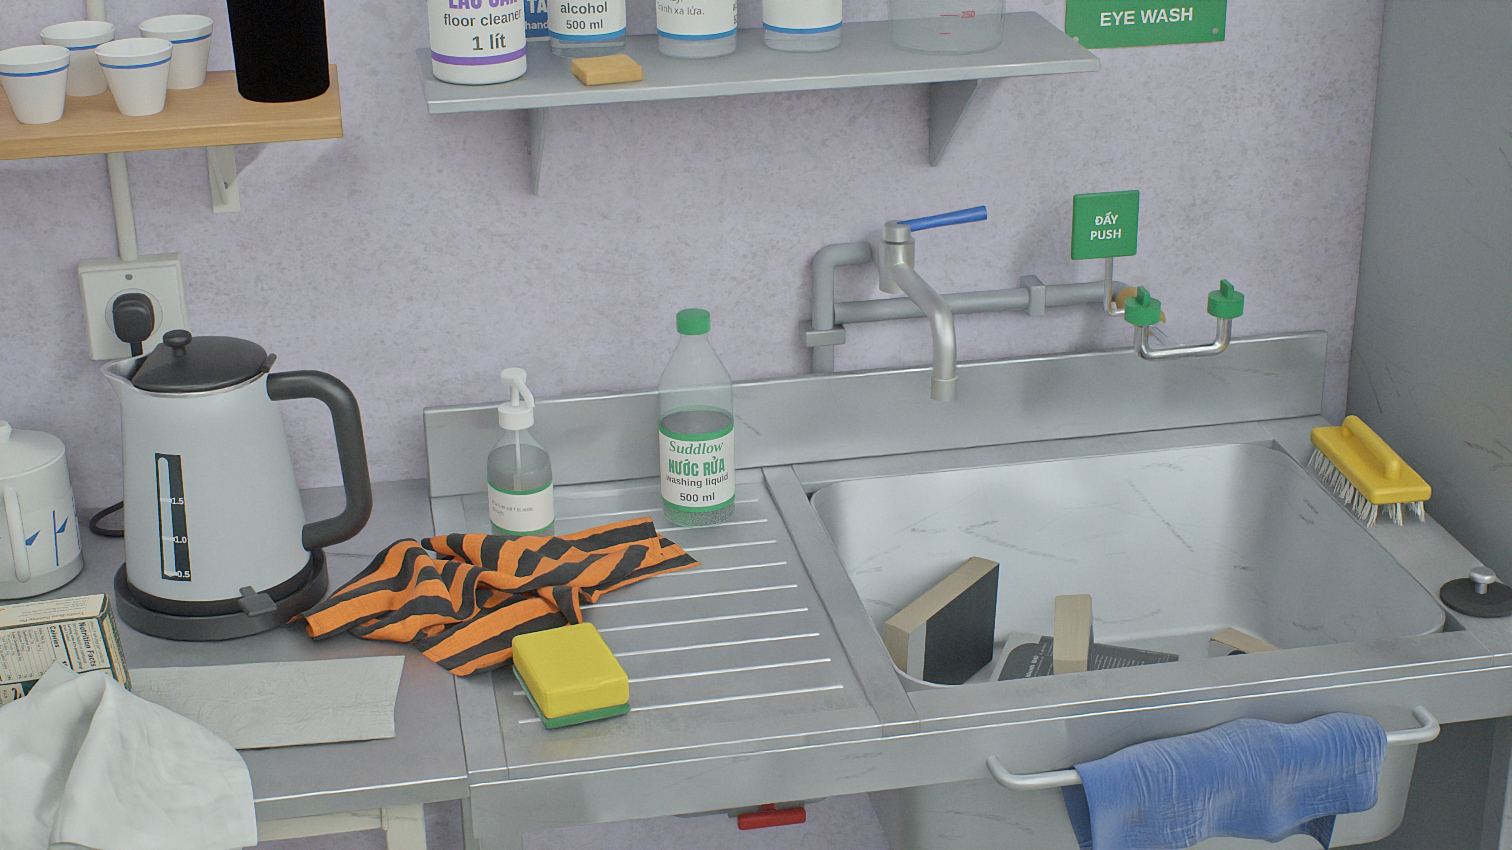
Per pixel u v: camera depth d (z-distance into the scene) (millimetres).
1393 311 2220
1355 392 2322
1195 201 2231
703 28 1955
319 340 2116
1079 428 2240
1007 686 1796
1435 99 2096
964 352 2248
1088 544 2234
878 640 1869
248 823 1644
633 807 1731
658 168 2114
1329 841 1863
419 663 1845
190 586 1877
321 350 2120
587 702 1755
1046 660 2178
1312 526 2150
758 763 1737
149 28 1909
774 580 1984
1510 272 1988
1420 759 2248
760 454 2185
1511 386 2004
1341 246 2281
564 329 2158
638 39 2041
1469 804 2153
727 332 2191
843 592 1948
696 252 2153
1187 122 2197
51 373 2080
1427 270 2142
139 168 2022
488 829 1715
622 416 2142
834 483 2157
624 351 2178
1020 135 2169
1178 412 2254
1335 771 1784
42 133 1785
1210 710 1798
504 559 1956
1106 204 2114
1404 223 2180
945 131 2088
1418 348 2174
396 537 2062
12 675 1748
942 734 1759
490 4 1873
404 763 1704
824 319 2170
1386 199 2213
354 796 1675
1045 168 2188
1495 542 2058
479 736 1738
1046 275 2232
